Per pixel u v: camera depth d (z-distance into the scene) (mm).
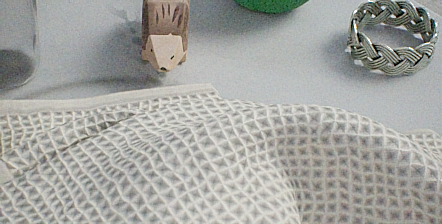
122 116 434
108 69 532
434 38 540
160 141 385
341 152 393
